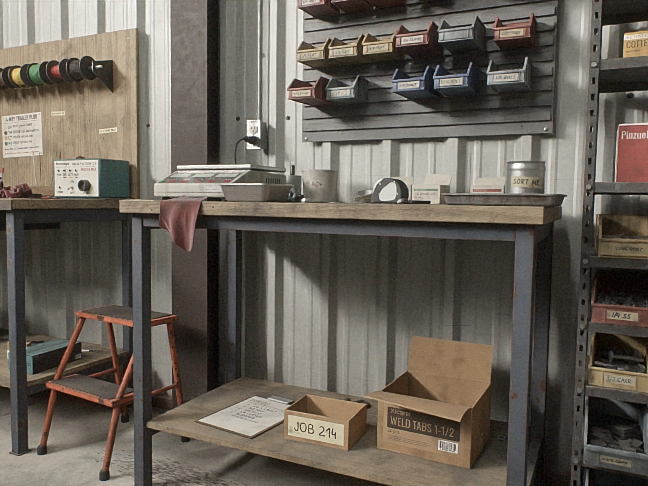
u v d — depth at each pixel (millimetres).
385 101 1969
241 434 1686
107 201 2313
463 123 1852
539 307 1721
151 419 1807
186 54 2152
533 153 1790
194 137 2158
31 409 2467
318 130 2079
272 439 1664
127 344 2487
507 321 1872
